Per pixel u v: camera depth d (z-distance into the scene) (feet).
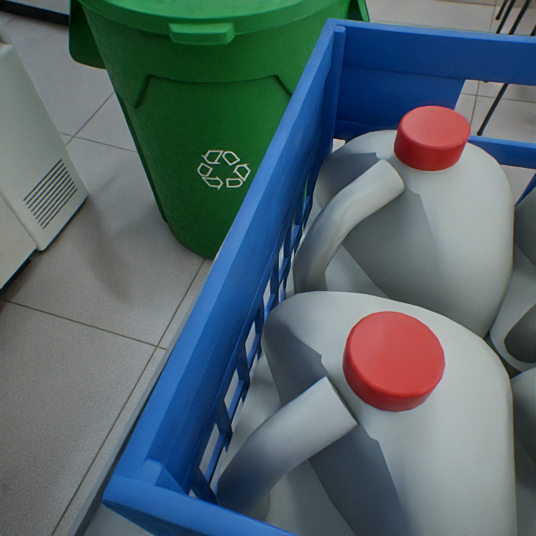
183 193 4.503
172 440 0.605
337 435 0.672
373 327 0.657
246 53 3.188
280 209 0.991
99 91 7.336
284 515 0.881
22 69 4.537
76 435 4.234
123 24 3.091
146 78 3.480
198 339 0.614
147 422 0.549
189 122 3.709
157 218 5.772
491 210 0.965
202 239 5.046
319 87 1.047
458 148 0.893
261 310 1.053
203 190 4.345
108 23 3.270
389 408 0.635
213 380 0.777
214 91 3.446
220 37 2.934
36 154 4.931
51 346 4.760
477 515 0.662
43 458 4.132
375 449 0.667
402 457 0.651
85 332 4.845
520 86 7.144
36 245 5.080
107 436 4.226
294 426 0.666
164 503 0.500
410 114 0.939
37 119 4.836
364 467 0.729
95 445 4.178
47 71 7.640
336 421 0.658
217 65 3.228
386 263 1.095
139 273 5.277
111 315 4.958
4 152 4.557
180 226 5.099
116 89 3.930
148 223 5.725
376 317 0.667
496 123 6.677
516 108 6.850
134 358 4.657
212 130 3.737
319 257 1.015
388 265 1.091
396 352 0.633
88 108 7.088
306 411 0.667
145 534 1.299
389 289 1.106
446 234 0.930
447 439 0.666
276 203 0.936
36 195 5.070
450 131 0.904
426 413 0.664
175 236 5.594
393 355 0.631
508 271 0.998
